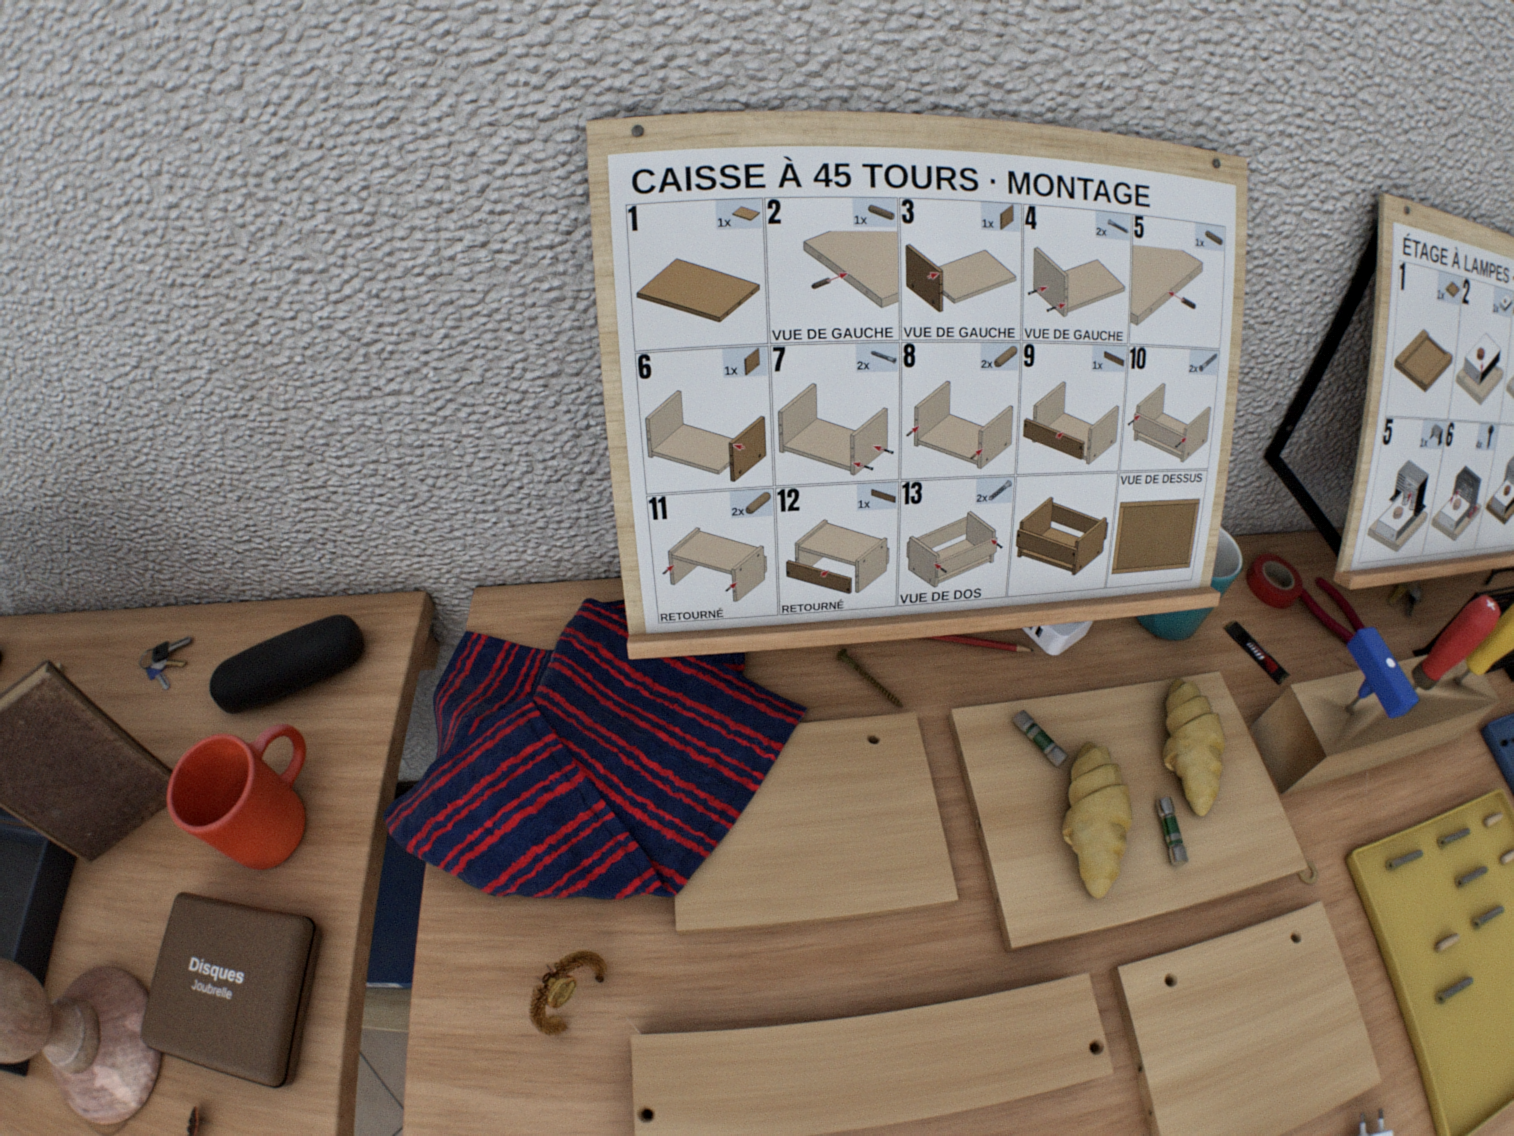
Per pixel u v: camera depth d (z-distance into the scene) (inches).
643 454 17.00
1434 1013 14.24
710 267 15.65
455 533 24.09
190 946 15.02
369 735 21.68
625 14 12.97
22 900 15.53
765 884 18.42
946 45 13.99
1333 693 19.63
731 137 14.67
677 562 18.00
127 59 10.82
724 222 15.32
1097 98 14.94
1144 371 17.32
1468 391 18.39
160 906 16.80
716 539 17.89
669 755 20.86
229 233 14.93
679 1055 14.84
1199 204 15.85
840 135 14.84
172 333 16.60
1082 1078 14.12
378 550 24.28
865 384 16.89
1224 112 15.02
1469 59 12.57
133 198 13.43
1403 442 18.80
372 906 18.53
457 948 17.30
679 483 17.32
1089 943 17.51
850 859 18.91
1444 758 20.40
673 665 22.98
